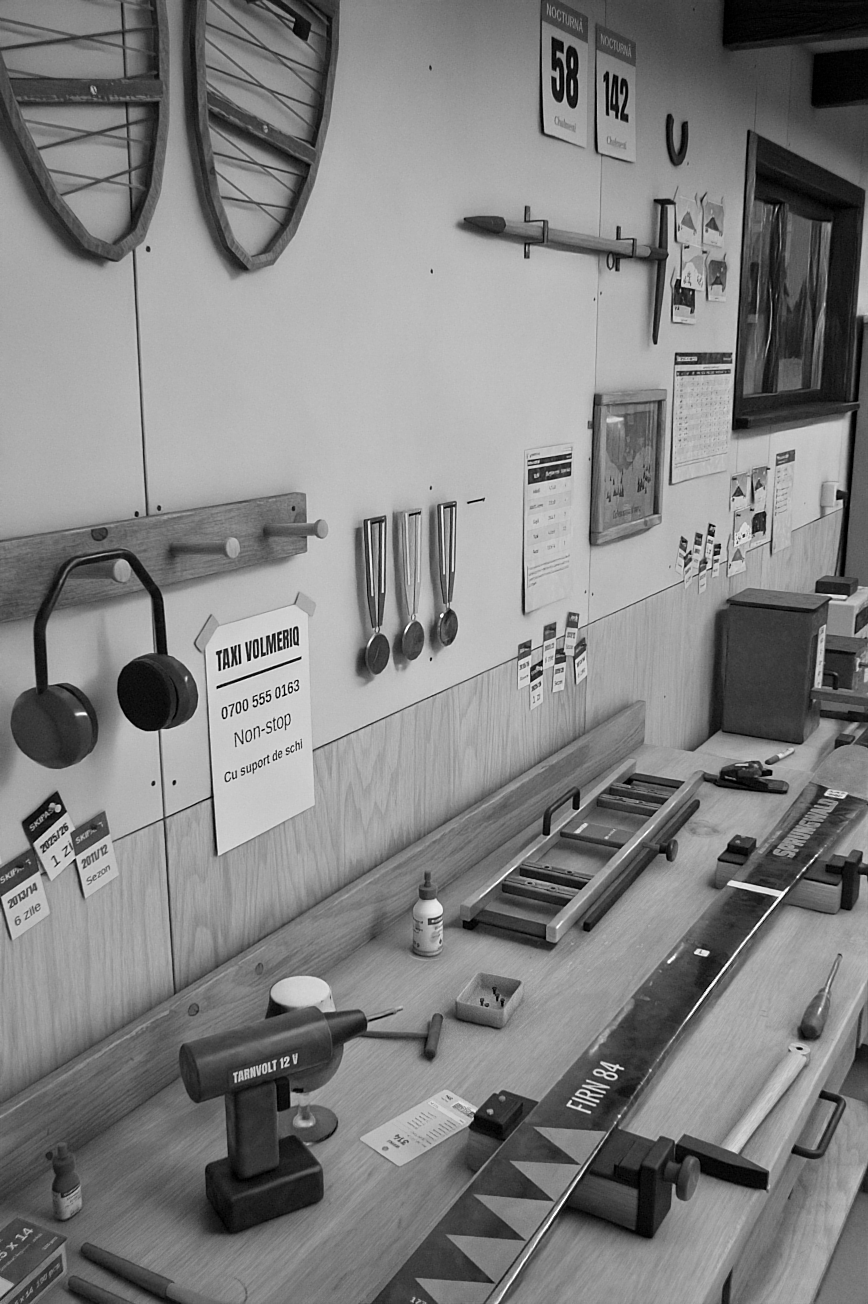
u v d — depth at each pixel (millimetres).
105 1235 1229
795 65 3281
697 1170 1226
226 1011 1567
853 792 2318
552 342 2221
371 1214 1263
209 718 1526
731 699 3240
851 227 4091
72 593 1282
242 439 1516
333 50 1540
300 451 1620
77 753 1185
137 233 1295
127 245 1283
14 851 1283
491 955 1811
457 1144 1377
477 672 2130
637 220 2486
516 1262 1113
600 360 2413
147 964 1486
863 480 4342
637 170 2455
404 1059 1544
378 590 1792
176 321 1391
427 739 2009
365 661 1819
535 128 2065
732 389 3147
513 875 2009
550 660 2381
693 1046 1572
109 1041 1400
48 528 1269
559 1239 1227
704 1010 1659
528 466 2196
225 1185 1240
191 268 1401
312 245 1586
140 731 1425
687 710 3154
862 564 4405
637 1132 1398
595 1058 1421
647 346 2614
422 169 1785
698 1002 1539
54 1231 1234
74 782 1345
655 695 2930
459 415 1966
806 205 3796
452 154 1850
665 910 1956
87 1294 1140
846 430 4303
